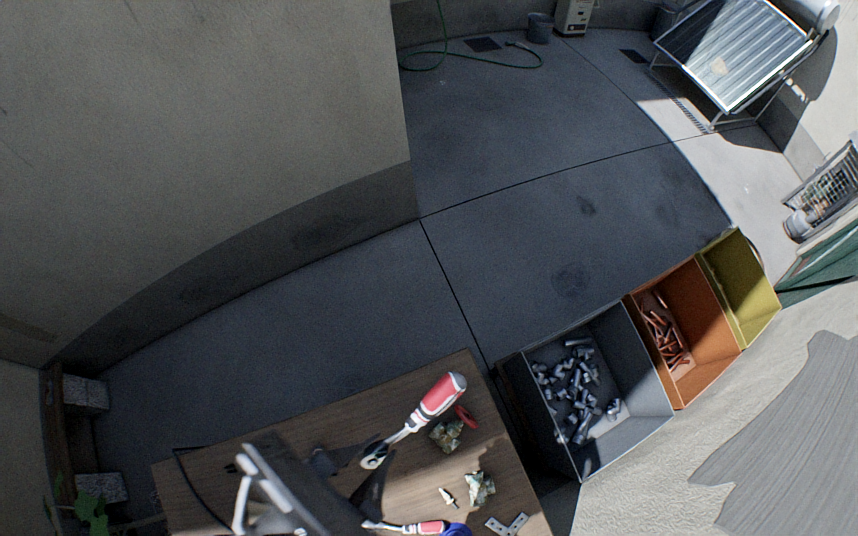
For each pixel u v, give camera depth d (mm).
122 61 369
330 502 157
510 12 2212
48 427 797
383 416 564
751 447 400
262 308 1497
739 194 1768
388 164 1201
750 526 236
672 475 527
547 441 877
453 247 1594
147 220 810
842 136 1190
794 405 385
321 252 1540
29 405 733
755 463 350
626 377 952
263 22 516
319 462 206
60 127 353
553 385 1041
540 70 2151
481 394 576
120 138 524
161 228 879
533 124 1906
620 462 764
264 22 517
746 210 1717
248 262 1325
